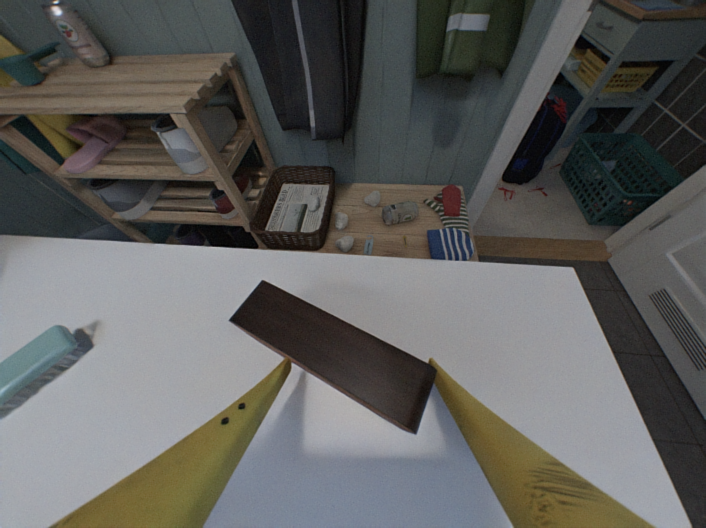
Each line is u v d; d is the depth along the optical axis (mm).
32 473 187
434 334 229
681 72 1228
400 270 270
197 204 845
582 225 1378
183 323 248
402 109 742
